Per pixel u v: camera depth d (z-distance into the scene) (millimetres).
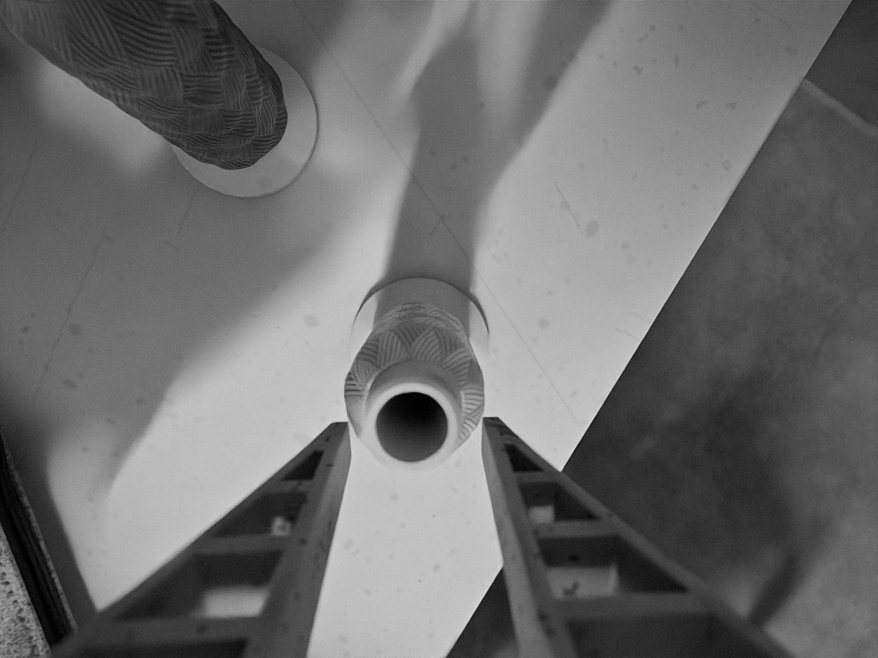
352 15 176
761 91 186
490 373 191
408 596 198
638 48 182
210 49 111
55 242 178
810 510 1032
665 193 188
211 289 182
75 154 175
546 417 194
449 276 187
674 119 186
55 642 177
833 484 1029
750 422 1006
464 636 1016
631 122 185
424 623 199
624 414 989
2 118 173
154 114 116
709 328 982
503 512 83
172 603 66
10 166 174
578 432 195
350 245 183
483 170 184
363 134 180
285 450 189
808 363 1001
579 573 75
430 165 182
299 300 184
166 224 179
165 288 181
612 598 61
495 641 1021
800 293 986
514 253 187
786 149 956
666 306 973
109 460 186
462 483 195
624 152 186
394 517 194
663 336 978
